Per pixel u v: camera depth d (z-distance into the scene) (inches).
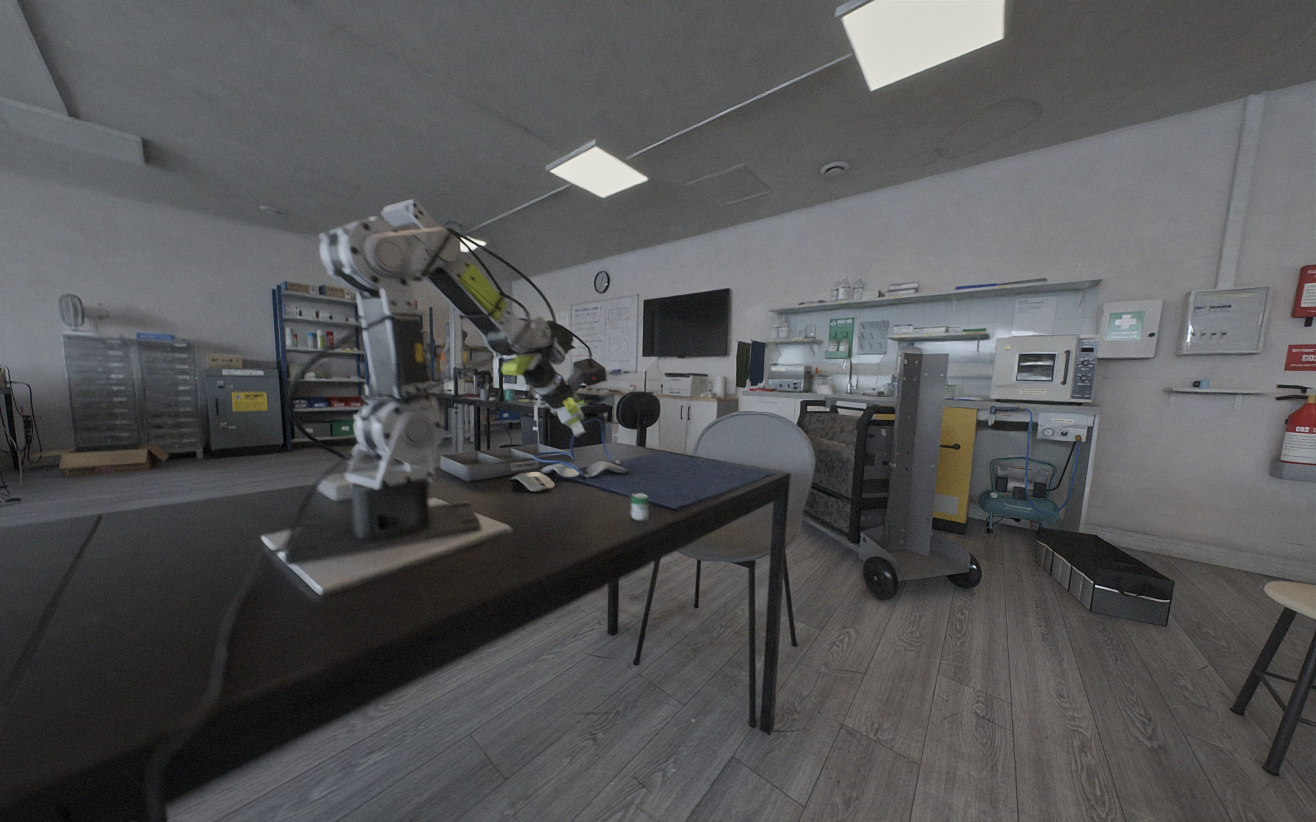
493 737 42.12
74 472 132.17
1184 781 39.68
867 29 70.76
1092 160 100.65
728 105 93.27
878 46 74.23
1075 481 97.44
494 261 228.34
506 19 72.52
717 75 84.23
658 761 40.04
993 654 57.84
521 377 129.85
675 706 46.86
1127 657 58.10
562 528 24.35
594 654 55.22
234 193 149.20
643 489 32.88
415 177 132.55
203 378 172.72
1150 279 95.78
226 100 97.06
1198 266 91.19
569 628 60.75
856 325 137.64
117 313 154.48
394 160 122.27
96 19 75.25
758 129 101.77
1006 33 70.59
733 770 39.36
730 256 167.43
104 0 71.24
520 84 88.63
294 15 73.07
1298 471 81.42
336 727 42.72
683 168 121.65
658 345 190.89
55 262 143.48
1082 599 72.23
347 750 40.17
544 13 71.08
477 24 73.75
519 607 17.89
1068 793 38.14
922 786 38.37
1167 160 93.14
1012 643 60.49
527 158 118.79
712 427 64.34
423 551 19.81
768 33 73.72
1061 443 107.17
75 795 9.14
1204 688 52.41
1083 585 72.18
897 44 73.67
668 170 123.08
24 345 140.29
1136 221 96.65
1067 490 105.34
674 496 31.19
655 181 130.18
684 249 182.22
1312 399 80.99
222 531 22.34
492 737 42.12
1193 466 93.29
